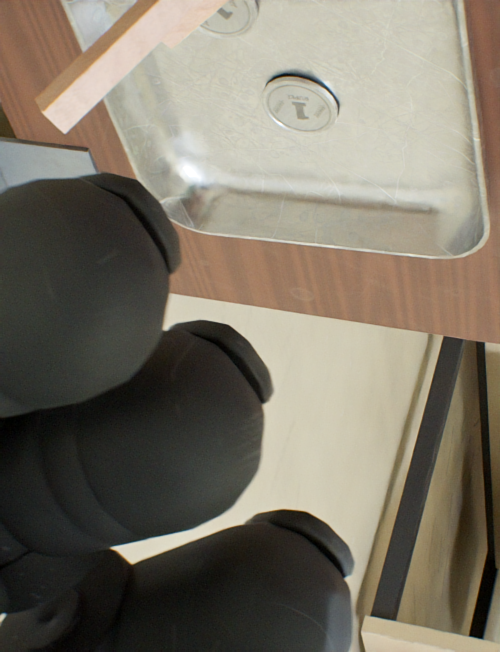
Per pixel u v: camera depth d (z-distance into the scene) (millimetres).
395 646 1297
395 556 1332
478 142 403
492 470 1916
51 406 108
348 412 1166
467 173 444
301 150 458
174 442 117
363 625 1293
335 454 1143
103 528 122
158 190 475
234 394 121
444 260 493
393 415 1362
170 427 117
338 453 1153
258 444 122
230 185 481
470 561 2159
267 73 431
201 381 119
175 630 128
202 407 118
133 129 451
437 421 1409
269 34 416
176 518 121
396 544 1339
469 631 2130
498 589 2664
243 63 430
